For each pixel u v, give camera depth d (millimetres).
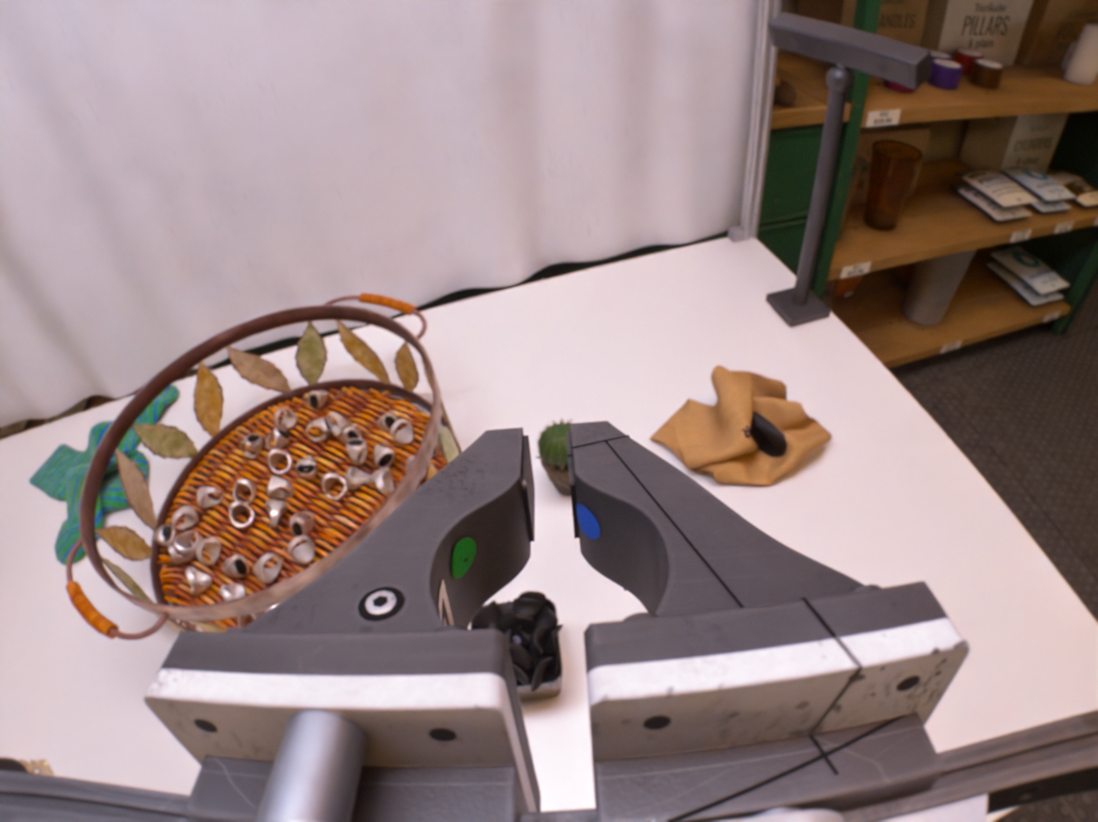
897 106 959
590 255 804
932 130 1486
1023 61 1177
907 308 1599
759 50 624
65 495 598
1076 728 57
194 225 618
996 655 381
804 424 531
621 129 681
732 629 60
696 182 755
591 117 664
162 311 676
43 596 508
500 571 110
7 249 548
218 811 55
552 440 486
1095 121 1327
